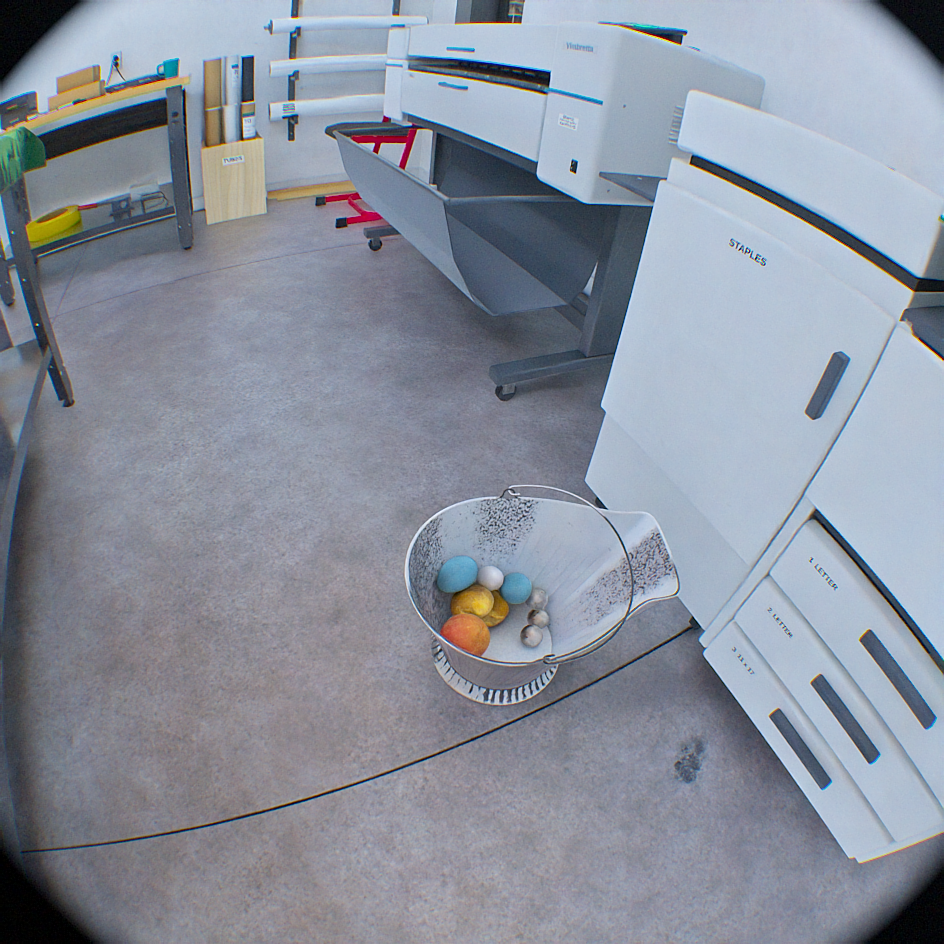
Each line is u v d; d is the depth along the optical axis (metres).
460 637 0.853
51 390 1.433
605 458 1.155
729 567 0.887
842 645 0.625
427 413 1.499
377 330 1.796
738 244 0.671
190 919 0.544
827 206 0.536
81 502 1.129
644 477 1.052
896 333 0.470
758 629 0.783
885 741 0.551
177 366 1.568
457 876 0.688
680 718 0.922
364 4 2.281
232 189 2.479
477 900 0.658
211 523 1.147
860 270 0.527
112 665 0.854
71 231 1.928
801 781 0.714
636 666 1.004
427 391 1.571
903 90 0.736
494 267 1.681
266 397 1.488
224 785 0.742
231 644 0.944
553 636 1.005
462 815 0.769
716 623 0.896
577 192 1.102
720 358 0.772
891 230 0.464
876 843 0.544
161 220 2.642
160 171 2.452
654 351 0.903
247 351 1.651
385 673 0.951
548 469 1.386
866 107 0.857
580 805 0.794
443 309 1.941
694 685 0.976
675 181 0.756
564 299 1.554
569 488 1.344
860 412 0.545
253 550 1.111
